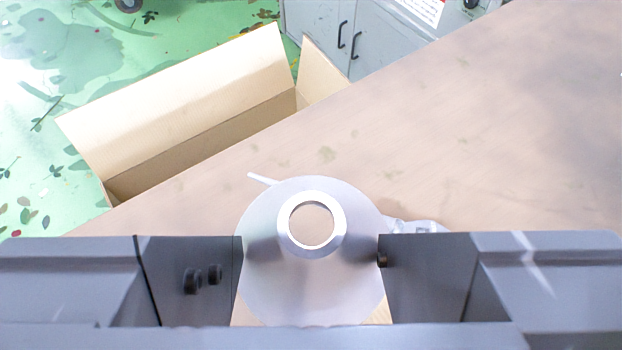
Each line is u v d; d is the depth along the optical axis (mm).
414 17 1039
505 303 56
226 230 508
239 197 532
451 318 75
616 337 52
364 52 1304
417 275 99
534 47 671
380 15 1139
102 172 785
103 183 797
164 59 1721
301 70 868
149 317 66
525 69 646
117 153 782
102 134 751
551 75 639
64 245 64
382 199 529
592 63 652
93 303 56
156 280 69
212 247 108
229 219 516
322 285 133
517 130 584
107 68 1697
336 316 156
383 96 619
